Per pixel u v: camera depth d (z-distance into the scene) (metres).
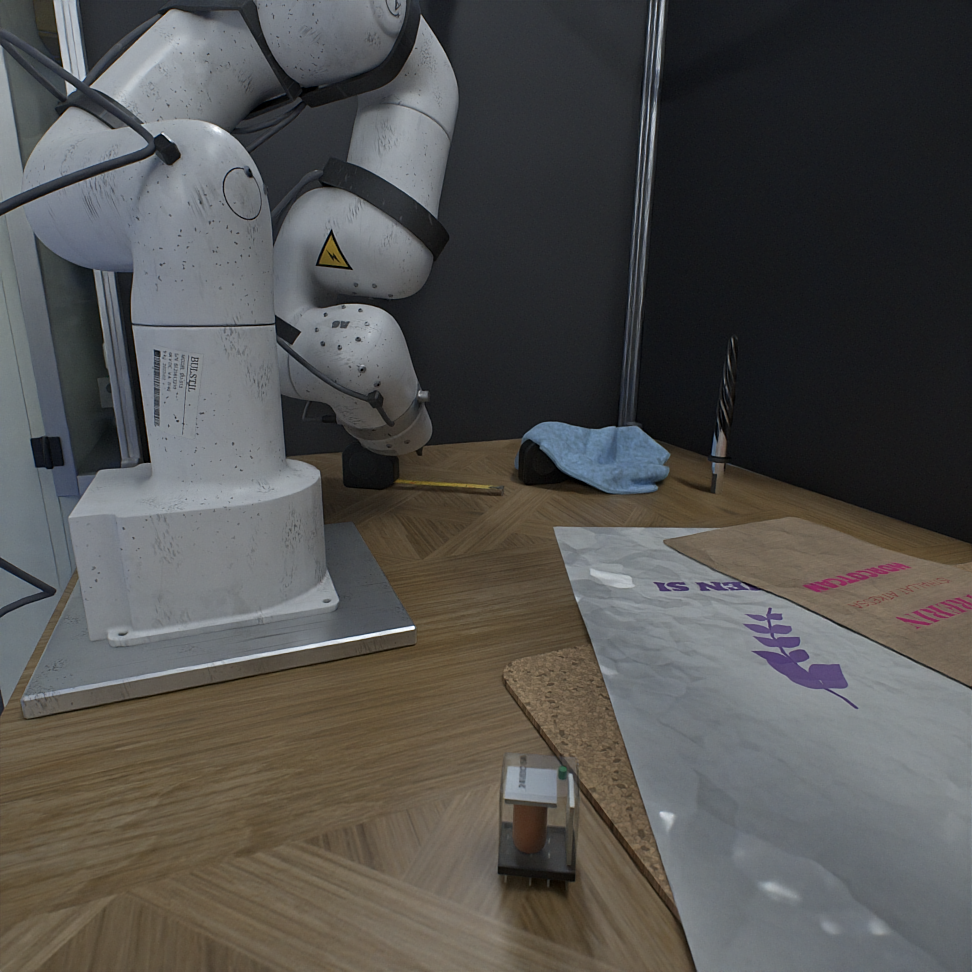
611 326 0.968
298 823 0.256
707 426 0.857
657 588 0.465
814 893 0.223
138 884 0.229
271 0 0.432
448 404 0.903
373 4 0.421
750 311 0.769
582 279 0.930
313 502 0.410
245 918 0.217
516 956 0.206
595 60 0.853
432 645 0.389
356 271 0.498
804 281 0.695
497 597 0.452
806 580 0.474
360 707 0.329
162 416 0.367
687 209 0.854
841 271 0.653
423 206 0.499
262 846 0.246
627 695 0.331
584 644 0.384
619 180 0.911
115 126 0.408
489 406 0.927
